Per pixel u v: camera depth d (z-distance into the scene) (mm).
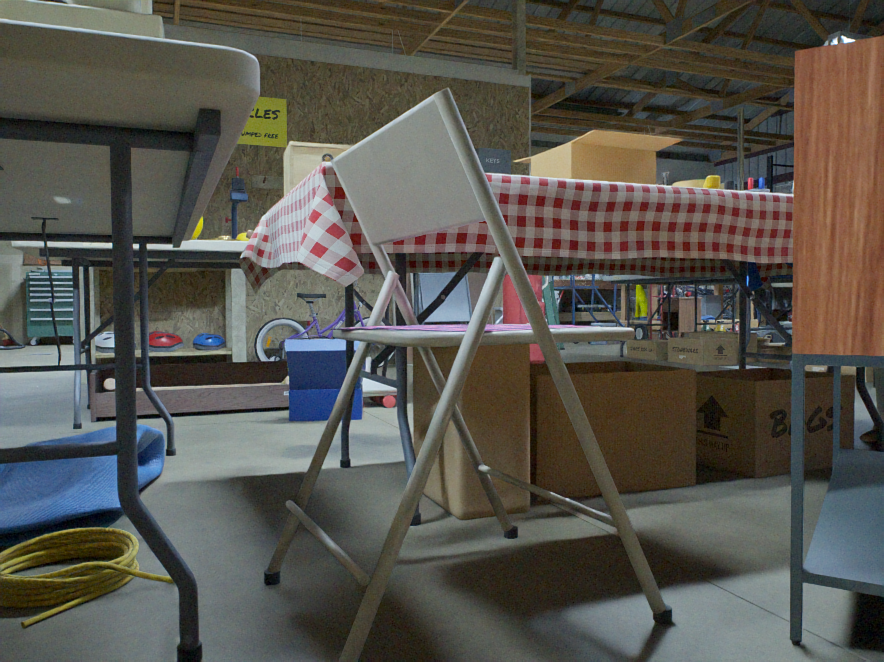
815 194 941
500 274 934
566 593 1156
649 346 6138
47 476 1689
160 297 5108
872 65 903
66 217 1793
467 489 1552
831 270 935
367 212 1235
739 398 1952
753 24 9455
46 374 5145
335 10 8850
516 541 1413
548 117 10651
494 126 6040
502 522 1424
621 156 2149
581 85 8971
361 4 6606
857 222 917
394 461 2156
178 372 3426
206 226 5209
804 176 948
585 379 1732
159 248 2806
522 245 1510
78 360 2835
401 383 1577
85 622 1060
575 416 967
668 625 1037
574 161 2083
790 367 4740
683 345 5737
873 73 903
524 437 1600
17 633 1026
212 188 1376
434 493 1685
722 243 1709
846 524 1169
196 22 7184
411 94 5760
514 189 1498
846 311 927
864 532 1128
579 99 11587
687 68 8368
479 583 1200
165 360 5132
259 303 5364
